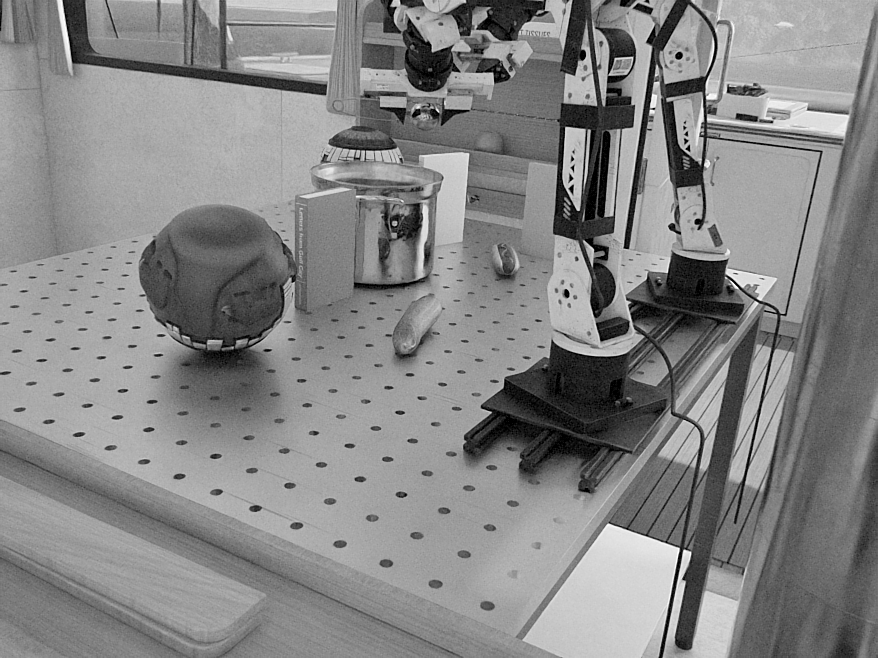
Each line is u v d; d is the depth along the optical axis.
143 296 1.373
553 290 1.002
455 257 1.688
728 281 1.504
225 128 2.591
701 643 2.006
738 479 2.731
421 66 1.138
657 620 1.718
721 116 4.026
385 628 0.638
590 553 1.917
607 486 0.903
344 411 1.028
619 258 0.994
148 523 0.743
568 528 0.825
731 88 4.022
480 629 0.602
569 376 0.992
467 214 2.265
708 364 1.244
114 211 2.938
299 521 0.807
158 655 0.597
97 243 3.029
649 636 1.672
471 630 0.602
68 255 1.538
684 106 1.330
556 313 1.005
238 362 1.150
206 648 0.592
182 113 2.659
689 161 1.359
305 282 1.327
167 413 0.994
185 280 1.055
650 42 1.366
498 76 1.276
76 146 2.941
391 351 1.213
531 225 1.712
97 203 2.970
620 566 1.879
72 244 3.098
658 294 1.407
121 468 0.875
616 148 0.968
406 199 1.430
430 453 0.945
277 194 2.564
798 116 4.285
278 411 1.017
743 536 2.428
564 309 0.994
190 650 0.593
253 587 0.672
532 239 1.720
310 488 0.862
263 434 0.961
